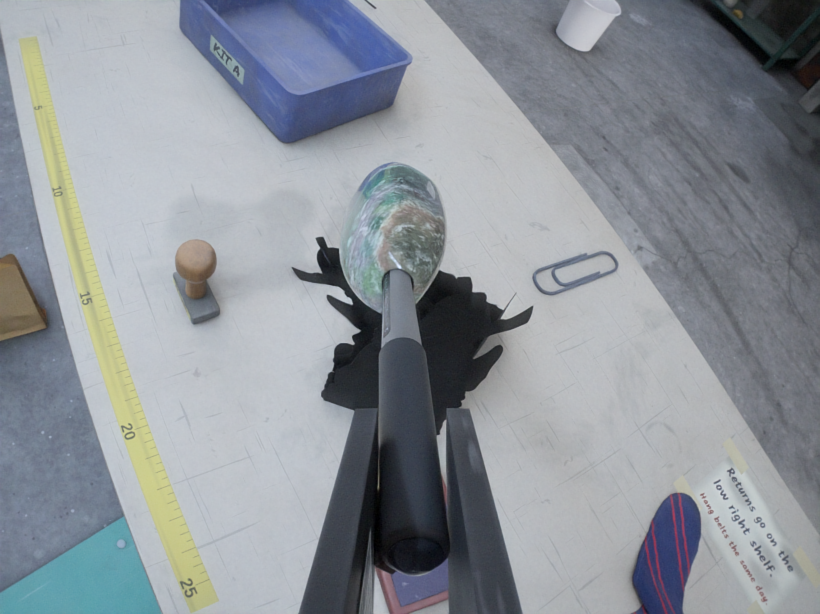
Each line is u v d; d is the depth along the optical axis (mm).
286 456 443
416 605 396
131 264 492
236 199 558
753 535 513
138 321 467
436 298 525
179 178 554
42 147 529
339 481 81
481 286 583
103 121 566
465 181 657
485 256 605
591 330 593
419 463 101
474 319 362
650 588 447
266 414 456
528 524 464
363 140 648
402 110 695
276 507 420
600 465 511
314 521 422
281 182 584
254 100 610
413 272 184
